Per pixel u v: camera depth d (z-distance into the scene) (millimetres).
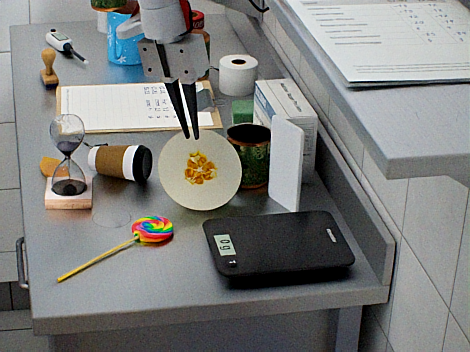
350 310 1742
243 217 1830
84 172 1990
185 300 1647
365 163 1788
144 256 1751
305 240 1772
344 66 1109
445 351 1489
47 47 2513
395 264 1676
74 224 1830
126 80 2355
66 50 2474
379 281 1698
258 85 2023
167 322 1644
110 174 1958
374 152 982
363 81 1083
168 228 1804
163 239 1789
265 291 1674
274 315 1779
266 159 1935
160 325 1645
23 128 2141
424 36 1198
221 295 1662
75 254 1750
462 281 1417
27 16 2710
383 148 964
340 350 1779
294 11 1254
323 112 2007
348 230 1837
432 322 1534
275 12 1300
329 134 1980
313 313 1793
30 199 1899
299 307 1680
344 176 1843
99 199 1906
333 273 1722
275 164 1887
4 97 2803
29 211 1863
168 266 1728
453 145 973
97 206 1884
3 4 2681
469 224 1383
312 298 1676
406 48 1163
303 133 1805
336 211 1891
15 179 2924
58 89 2300
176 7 1718
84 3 2724
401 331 1667
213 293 1666
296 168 1837
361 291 1689
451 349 1467
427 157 954
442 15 1260
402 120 1015
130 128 2144
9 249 3025
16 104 2238
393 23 1230
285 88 2012
